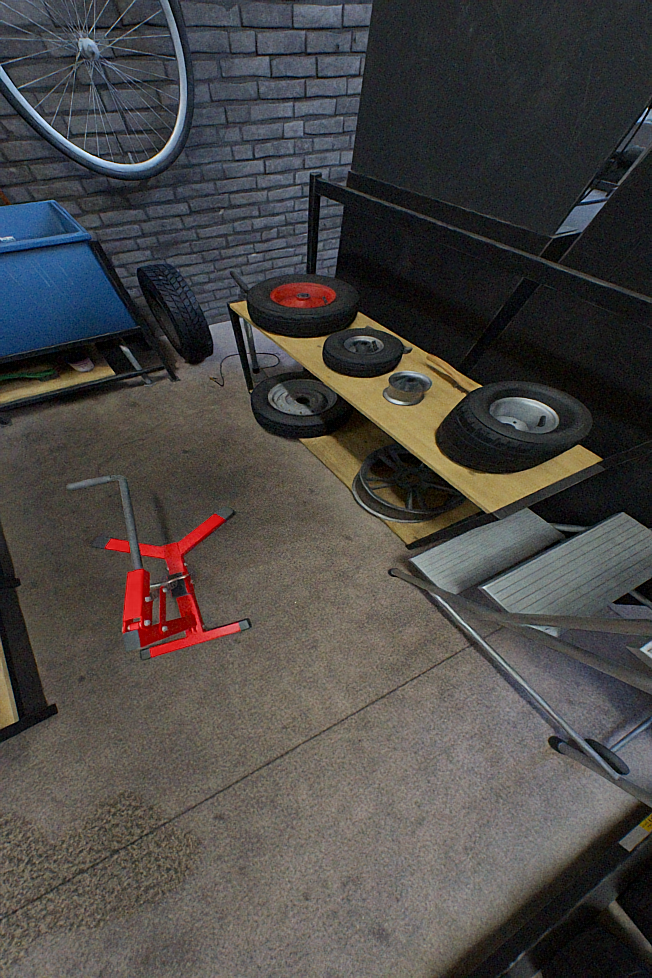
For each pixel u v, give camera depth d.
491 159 0.675
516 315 0.821
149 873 0.785
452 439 0.718
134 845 0.812
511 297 0.812
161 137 1.268
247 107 1.291
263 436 1.592
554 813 0.846
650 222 0.555
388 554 1.248
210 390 1.784
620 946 0.589
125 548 1.221
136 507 1.363
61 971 0.705
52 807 0.850
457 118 0.679
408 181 0.835
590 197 0.784
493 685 1.006
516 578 0.743
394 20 0.664
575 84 0.531
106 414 1.676
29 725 0.863
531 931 0.691
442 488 1.182
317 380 1.562
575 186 0.602
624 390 0.734
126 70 1.091
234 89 1.232
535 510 1.177
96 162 1.204
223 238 1.697
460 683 1.009
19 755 0.909
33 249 1.048
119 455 1.522
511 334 0.861
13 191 1.235
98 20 0.986
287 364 1.917
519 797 0.863
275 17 1.119
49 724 0.949
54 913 0.750
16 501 1.378
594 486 0.935
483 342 0.976
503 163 0.664
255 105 1.297
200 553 1.248
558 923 0.686
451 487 1.283
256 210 1.642
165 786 0.873
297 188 1.627
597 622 0.466
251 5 1.076
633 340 0.668
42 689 0.997
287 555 1.245
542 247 0.695
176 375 1.857
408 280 1.015
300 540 1.280
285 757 0.908
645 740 0.931
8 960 0.713
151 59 1.094
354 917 0.748
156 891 0.769
